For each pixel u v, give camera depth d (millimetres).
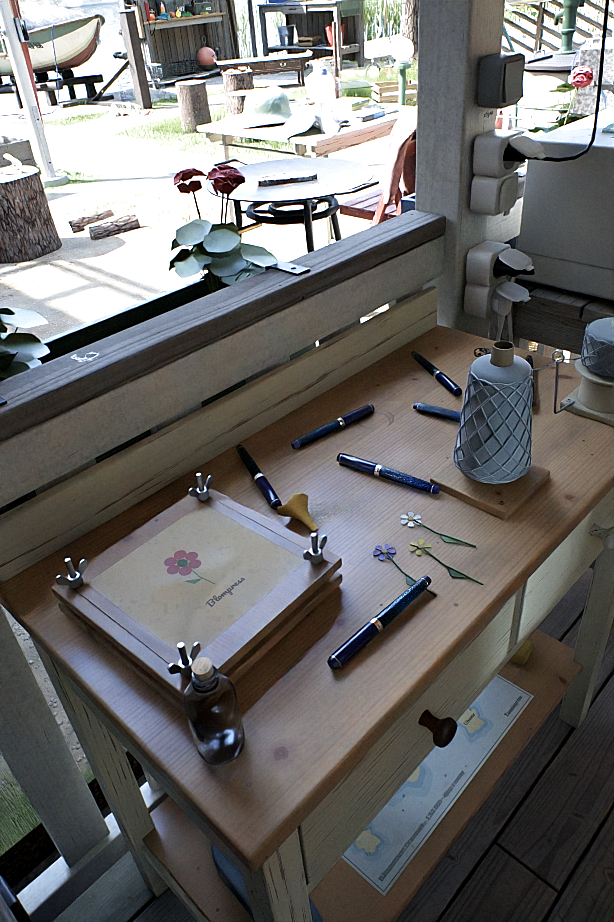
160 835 1038
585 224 1072
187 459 851
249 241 3881
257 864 491
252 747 552
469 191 1078
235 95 5959
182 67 10364
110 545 763
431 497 792
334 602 671
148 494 826
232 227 955
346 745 547
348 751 543
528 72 5080
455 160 1043
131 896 1137
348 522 767
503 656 786
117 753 920
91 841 1046
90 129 7319
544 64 4993
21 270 3746
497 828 1185
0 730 838
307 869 596
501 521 750
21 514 710
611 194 1024
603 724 1329
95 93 9326
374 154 5436
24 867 1260
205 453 870
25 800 1285
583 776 1249
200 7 9880
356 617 654
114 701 596
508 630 764
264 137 2648
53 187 5219
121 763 934
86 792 996
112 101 8645
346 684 594
